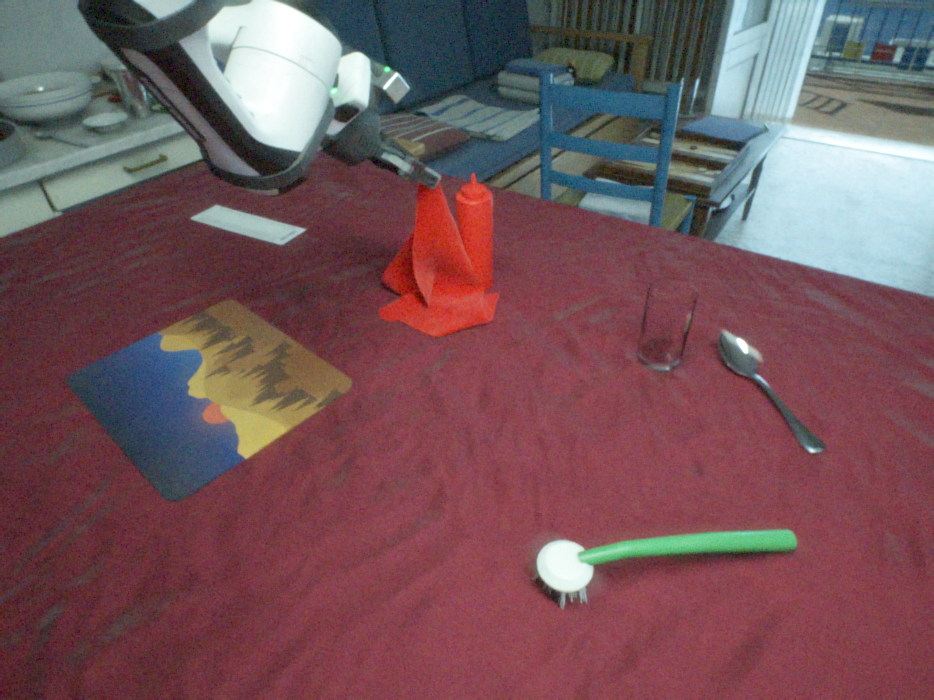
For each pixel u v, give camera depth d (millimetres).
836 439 684
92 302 968
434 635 520
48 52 1771
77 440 721
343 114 647
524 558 576
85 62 1858
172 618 539
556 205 1203
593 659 499
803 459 663
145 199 1293
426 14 2741
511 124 2510
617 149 1486
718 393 752
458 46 2956
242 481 663
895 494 621
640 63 3212
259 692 487
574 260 1026
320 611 540
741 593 541
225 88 448
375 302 941
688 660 496
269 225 1170
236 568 577
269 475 668
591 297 934
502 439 701
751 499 622
